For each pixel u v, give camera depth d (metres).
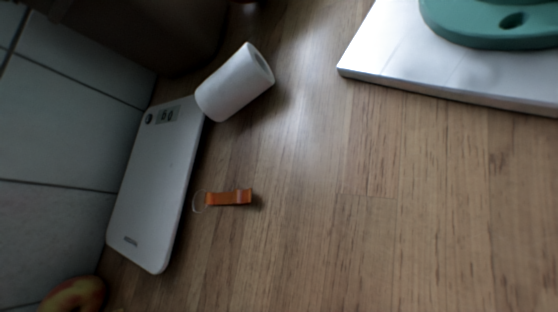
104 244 0.345
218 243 0.207
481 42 0.115
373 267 0.129
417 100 0.140
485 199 0.110
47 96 0.289
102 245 0.340
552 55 0.103
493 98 0.111
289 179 0.180
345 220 0.146
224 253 0.199
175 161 0.257
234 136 0.234
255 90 0.205
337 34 0.191
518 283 0.098
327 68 0.187
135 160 0.323
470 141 0.119
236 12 0.301
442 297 0.110
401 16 0.149
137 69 0.373
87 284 0.277
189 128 0.258
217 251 0.205
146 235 0.251
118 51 0.298
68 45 0.305
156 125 0.313
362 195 0.144
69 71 0.305
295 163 0.181
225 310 0.182
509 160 0.109
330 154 0.165
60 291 0.262
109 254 0.329
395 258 0.124
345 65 0.164
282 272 0.162
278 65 0.224
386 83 0.149
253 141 0.216
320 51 0.197
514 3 0.107
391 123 0.145
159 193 0.259
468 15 0.117
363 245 0.136
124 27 0.252
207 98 0.211
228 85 0.200
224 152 0.237
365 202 0.142
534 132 0.107
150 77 0.391
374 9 0.162
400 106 0.145
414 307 0.115
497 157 0.112
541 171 0.103
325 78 0.186
